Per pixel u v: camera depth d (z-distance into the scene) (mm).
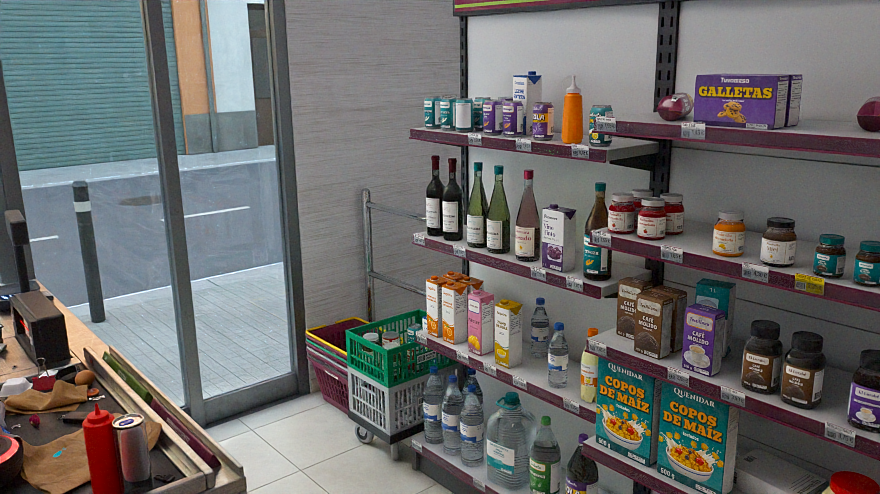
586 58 2354
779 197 1949
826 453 1970
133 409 1727
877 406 1556
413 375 3003
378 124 3707
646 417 2030
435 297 2796
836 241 1570
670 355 1993
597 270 2176
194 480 1386
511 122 2340
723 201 2074
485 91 2733
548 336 2625
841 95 1788
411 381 2999
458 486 2815
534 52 2517
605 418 2146
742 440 2157
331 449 3195
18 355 2068
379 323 3210
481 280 2803
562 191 2527
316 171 3523
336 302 3735
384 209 3539
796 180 1907
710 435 1883
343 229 3683
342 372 3358
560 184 2529
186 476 1459
